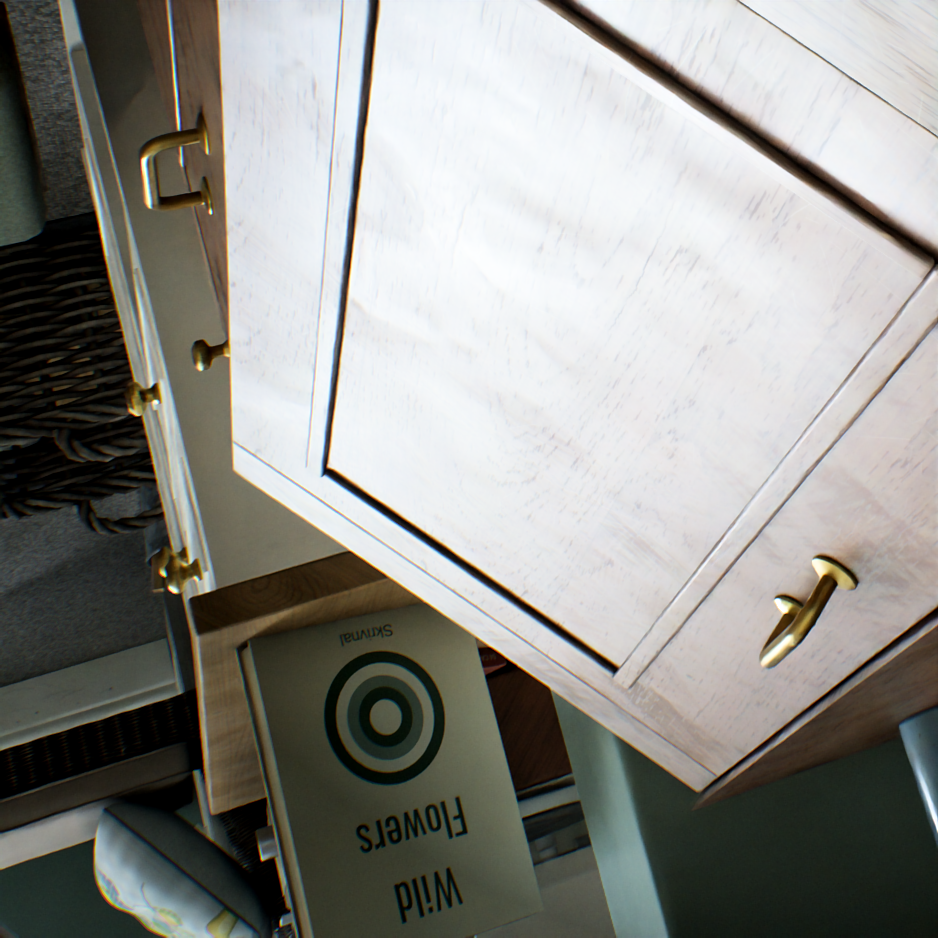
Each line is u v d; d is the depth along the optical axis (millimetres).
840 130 614
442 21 700
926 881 1430
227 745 2037
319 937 1576
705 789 1332
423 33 715
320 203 895
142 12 1403
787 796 1429
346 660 1681
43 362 2760
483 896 1665
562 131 715
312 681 1656
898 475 786
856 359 728
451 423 1033
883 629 924
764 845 1413
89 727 4053
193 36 1073
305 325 1037
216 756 2071
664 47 633
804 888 1409
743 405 815
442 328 934
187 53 1133
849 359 731
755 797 1424
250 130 872
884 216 639
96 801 4016
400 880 1631
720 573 973
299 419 1174
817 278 697
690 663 1129
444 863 1657
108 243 2411
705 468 891
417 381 1011
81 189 2750
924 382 713
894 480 791
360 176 847
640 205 727
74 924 4977
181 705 4102
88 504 3032
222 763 2120
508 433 998
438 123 766
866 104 595
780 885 1406
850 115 604
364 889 1611
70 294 2821
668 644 1124
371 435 1123
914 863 1432
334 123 808
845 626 948
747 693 1113
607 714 1311
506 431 997
